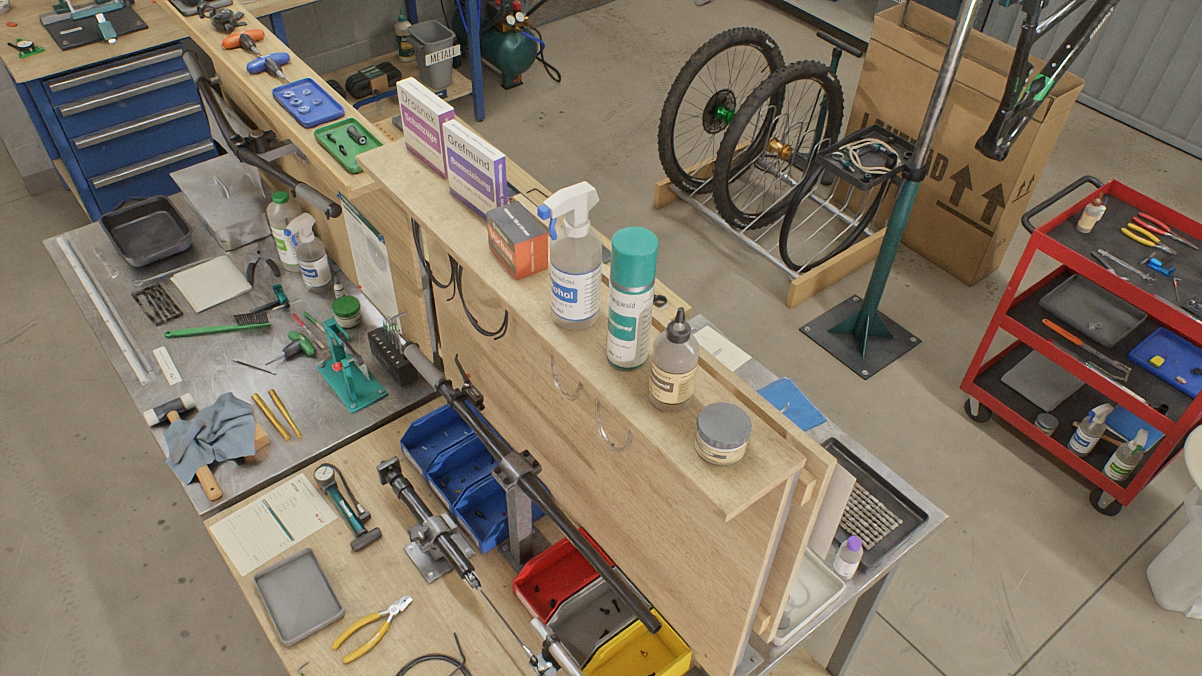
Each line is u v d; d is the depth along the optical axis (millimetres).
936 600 2768
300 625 1698
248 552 1805
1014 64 2596
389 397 2098
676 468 1117
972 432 3235
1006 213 3532
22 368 3330
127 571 2766
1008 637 2690
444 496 1866
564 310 1251
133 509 2920
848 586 1788
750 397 1303
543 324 1283
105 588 2725
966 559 2871
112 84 3347
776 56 3898
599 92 4795
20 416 3174
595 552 1483
